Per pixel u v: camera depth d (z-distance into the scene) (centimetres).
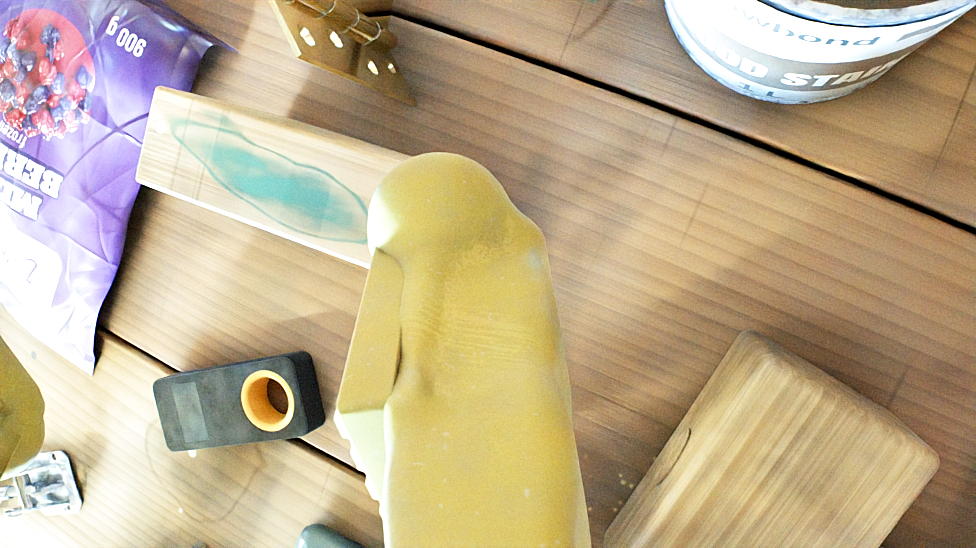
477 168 8.3
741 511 23.1
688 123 28.0
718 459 23.1
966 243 25.5
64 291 34.9
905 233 26.1
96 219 33.4
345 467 34.1
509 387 6.2
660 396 29.4
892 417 24.6
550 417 5.9
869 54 18.6
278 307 34.0
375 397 6.2
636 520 25.8
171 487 37.1
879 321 26.7
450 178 8.0
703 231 28.3
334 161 22.7
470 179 8.1
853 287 26.9
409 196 8.0
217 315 35.0
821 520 22.6
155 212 35.5
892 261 26.4
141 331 36.5
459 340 7.0
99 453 38.3
